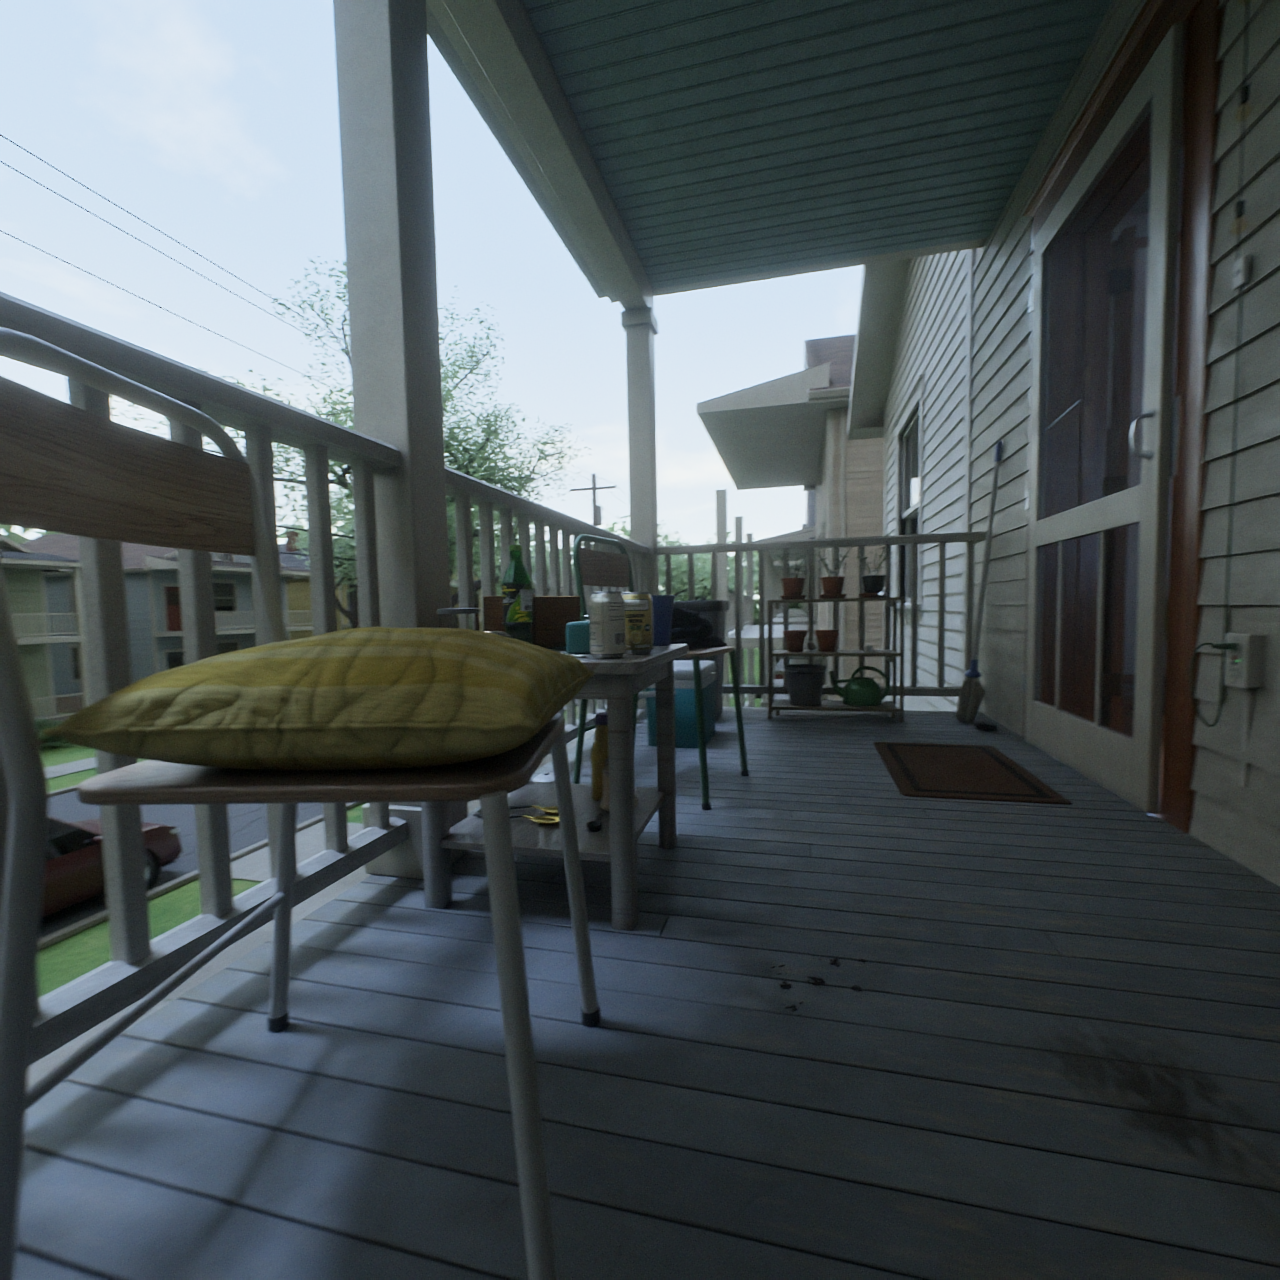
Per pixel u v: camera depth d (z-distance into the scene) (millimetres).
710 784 2047
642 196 2767
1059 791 1896
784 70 2131
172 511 694
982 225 3033
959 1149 663
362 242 1307
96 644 784
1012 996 917
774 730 2911
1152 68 1612
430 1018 895
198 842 930
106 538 609
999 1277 537
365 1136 696
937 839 1531
